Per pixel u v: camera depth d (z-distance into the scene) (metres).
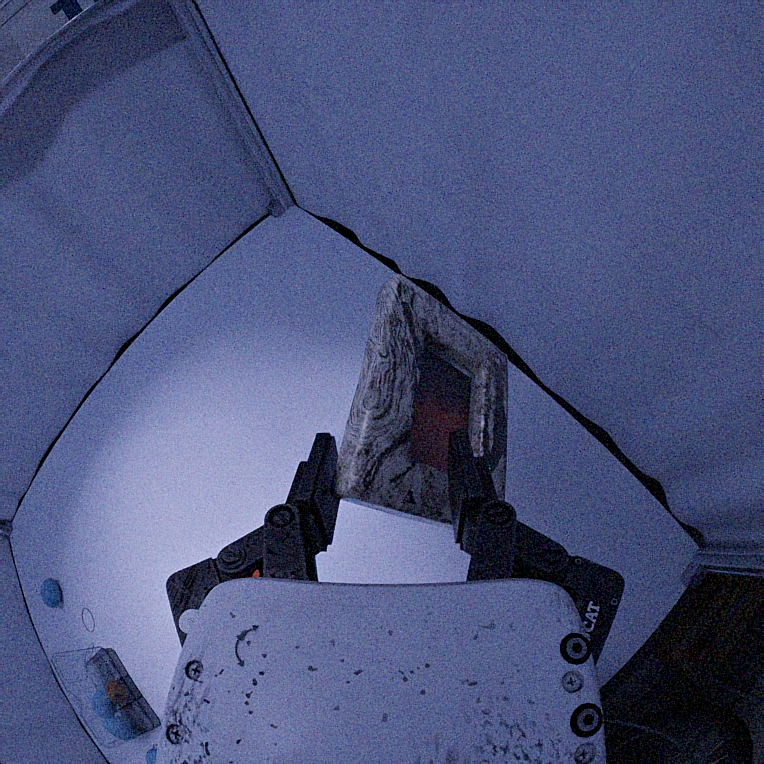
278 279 0.643
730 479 0.227
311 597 0.071
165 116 0.416
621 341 0.281
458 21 0.149
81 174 0.374
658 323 0.226
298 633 0.061
